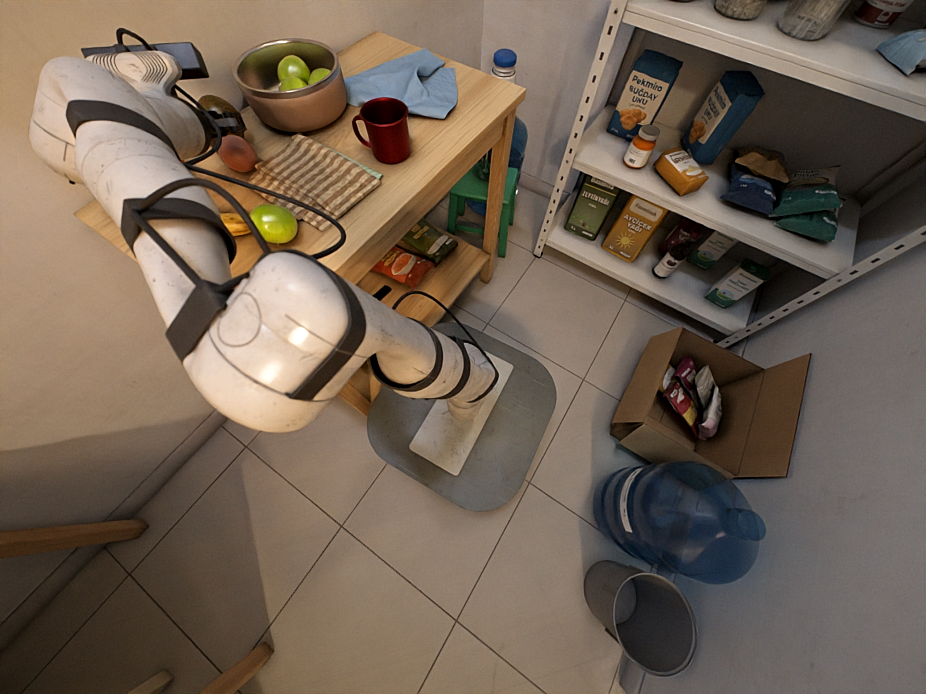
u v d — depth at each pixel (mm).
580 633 923
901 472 572
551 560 997
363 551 992
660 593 851
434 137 674
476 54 1288
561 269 1474
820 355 890
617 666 895
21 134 481
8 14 423
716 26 672
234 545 988
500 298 1398
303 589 947
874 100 618
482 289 1415
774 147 1037
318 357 187
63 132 265
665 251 1339
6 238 521
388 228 586
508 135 832
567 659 898
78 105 243
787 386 910
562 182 1128
